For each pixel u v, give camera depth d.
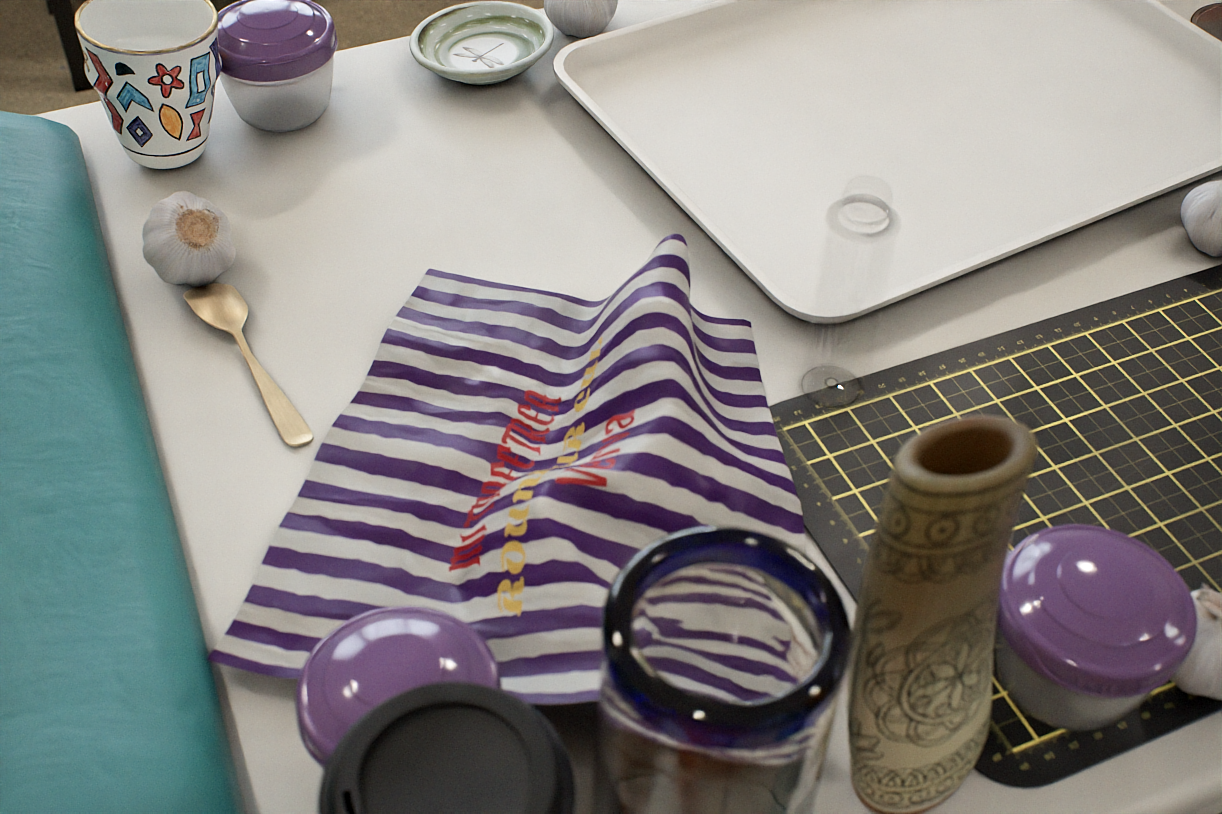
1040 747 0.602
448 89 0.941
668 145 0.897
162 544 0.649
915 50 0.981
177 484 0.696
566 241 0.833
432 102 0.930
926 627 0.493
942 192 0.869
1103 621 0.560
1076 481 0.707
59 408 0.689
